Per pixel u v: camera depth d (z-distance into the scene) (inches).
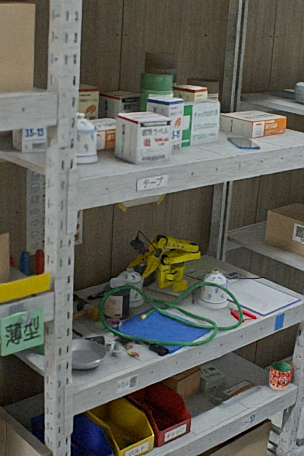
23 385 103.22
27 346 68.76
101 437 87.35
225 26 109.17
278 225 112.53
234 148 86.20
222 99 109.69
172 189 77.19
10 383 101.47
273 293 104.11
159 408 99.41
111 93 91.46
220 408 101.61
